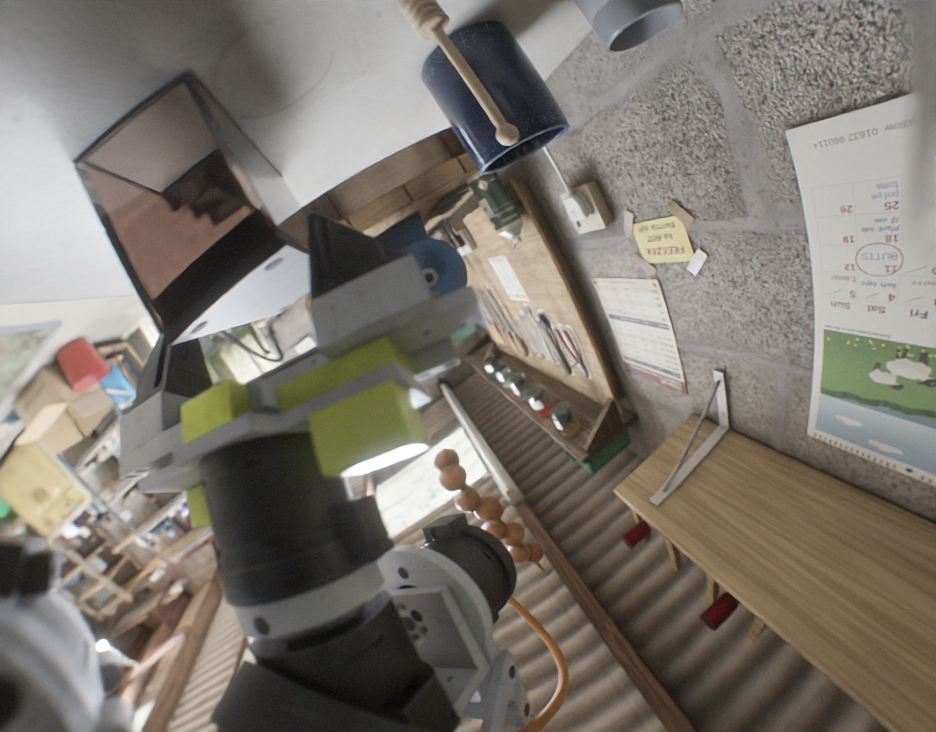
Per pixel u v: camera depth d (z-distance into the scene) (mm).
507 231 632
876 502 223
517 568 923
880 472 220
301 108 154
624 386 835
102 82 52
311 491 87
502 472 1154
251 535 70
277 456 85
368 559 83
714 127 243
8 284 72
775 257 270
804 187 192
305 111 160
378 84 178
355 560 83
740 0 133
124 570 1792
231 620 1369
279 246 108
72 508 1218
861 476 249
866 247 164
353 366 101
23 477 1041
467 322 121
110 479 1529
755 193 249
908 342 156
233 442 79
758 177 235
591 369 838
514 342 1310
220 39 72
